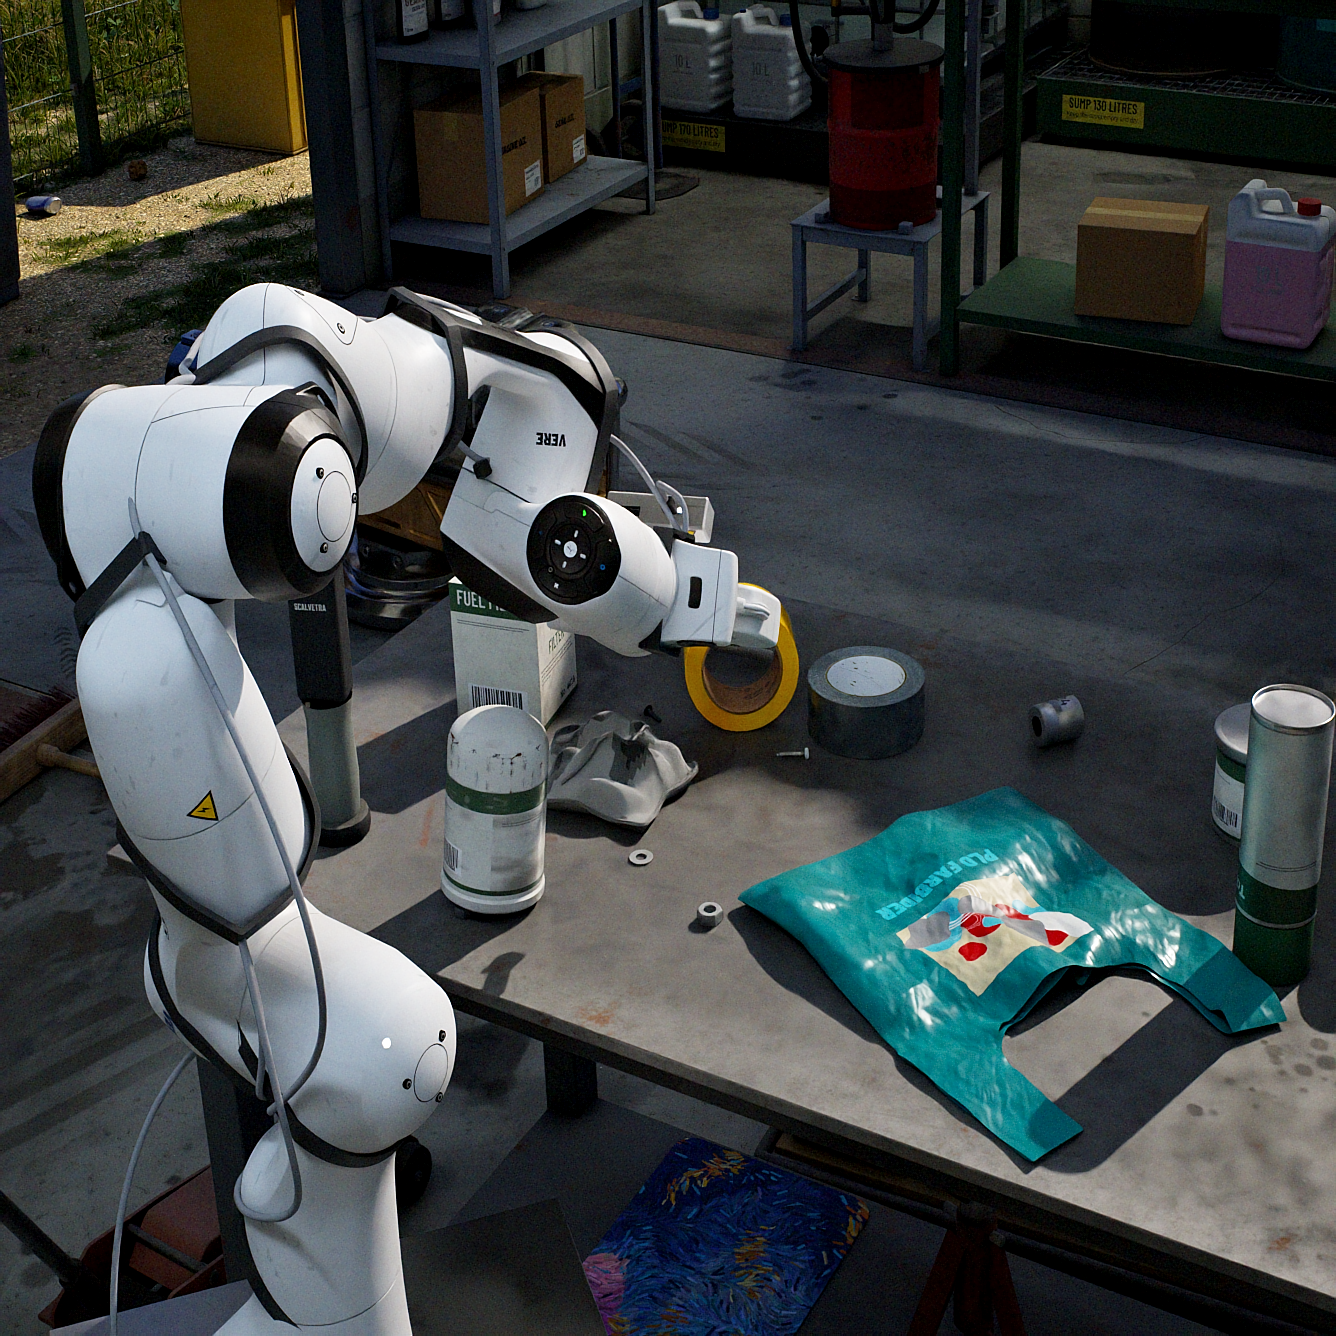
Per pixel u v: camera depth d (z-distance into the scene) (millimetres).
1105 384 5353
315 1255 1445
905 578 4443
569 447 1602
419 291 6221
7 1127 3028
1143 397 5267
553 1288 1705
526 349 1534
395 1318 1509
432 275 6349
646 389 5453
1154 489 4783
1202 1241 1440
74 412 1279
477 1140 2966
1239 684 3994
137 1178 2924
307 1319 1466
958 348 5440
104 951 3397
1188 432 5062
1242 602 4285
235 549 1219
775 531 4672
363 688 2174
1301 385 5296
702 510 1728
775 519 4727
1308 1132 1530
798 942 1760
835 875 1834
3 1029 3225
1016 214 5666
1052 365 5484
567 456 1603
